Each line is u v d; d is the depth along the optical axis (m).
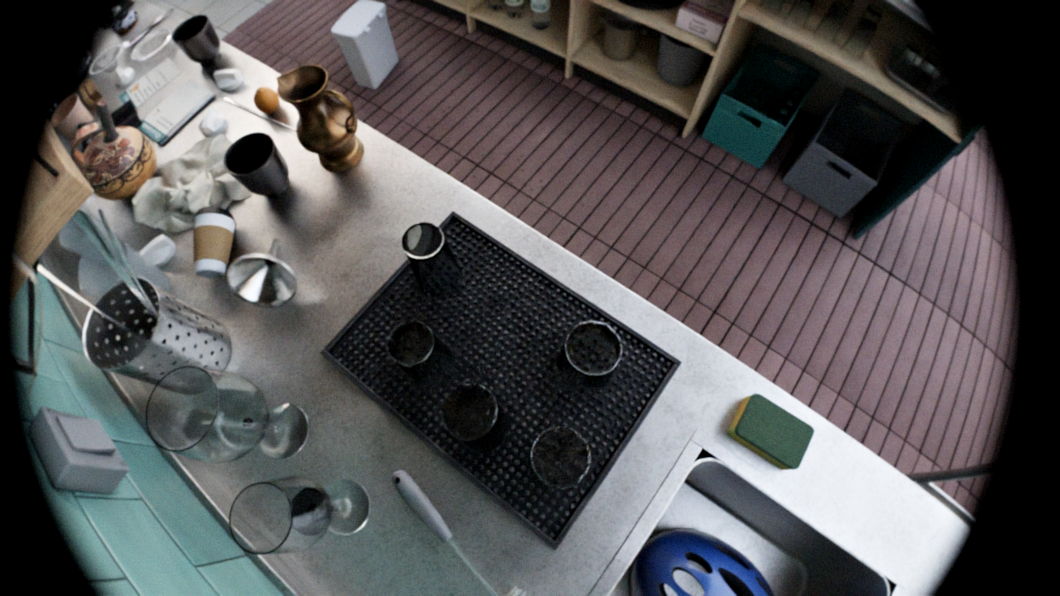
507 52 2.103
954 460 1.340
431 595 0.517
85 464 0.333
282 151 0.777
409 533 0.544
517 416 0.590
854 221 1.699
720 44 1.424
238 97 0.838
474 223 0.704
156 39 0.947
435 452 0.580
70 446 0.331
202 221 0.655
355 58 1.881
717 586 0.549
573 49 1.888
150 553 0.358
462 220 0.695
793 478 0.548
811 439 0.535
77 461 0.325
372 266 0.683
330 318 0.654
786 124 1.751
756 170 1.800
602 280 0.660
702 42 1.483
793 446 0.533
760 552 0.678
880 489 0.535
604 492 0.554
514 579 0.521
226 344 0.630
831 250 1.655
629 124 1.907
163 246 0.694
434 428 0.588
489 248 0.684
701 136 1.869
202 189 0.722
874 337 1.521
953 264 1.615
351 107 0.633
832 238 1.674
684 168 1.814
